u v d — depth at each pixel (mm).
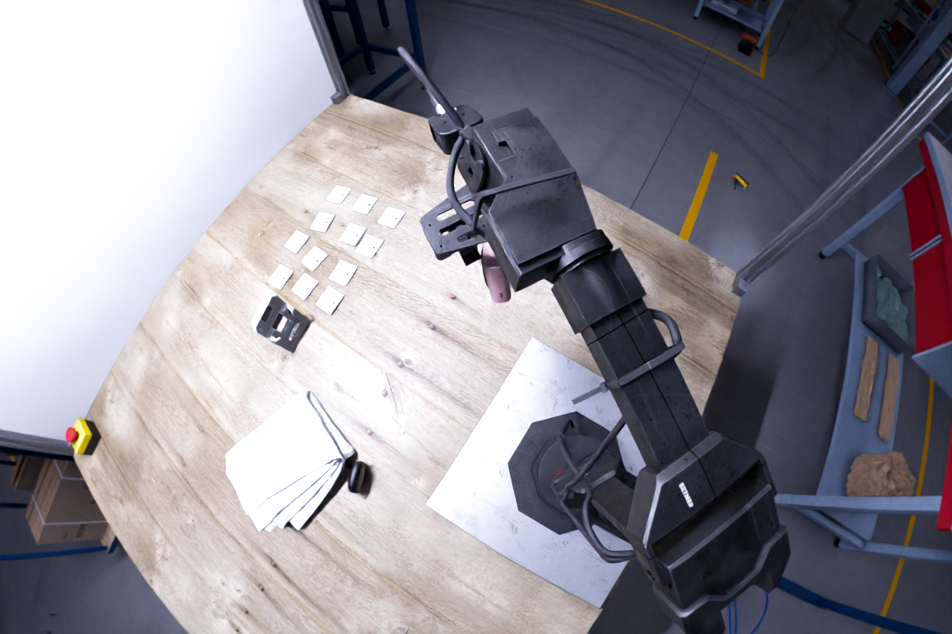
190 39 510
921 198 803
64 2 245
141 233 653
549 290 740
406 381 684
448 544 582
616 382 200
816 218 485
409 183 848
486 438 631
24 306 427
